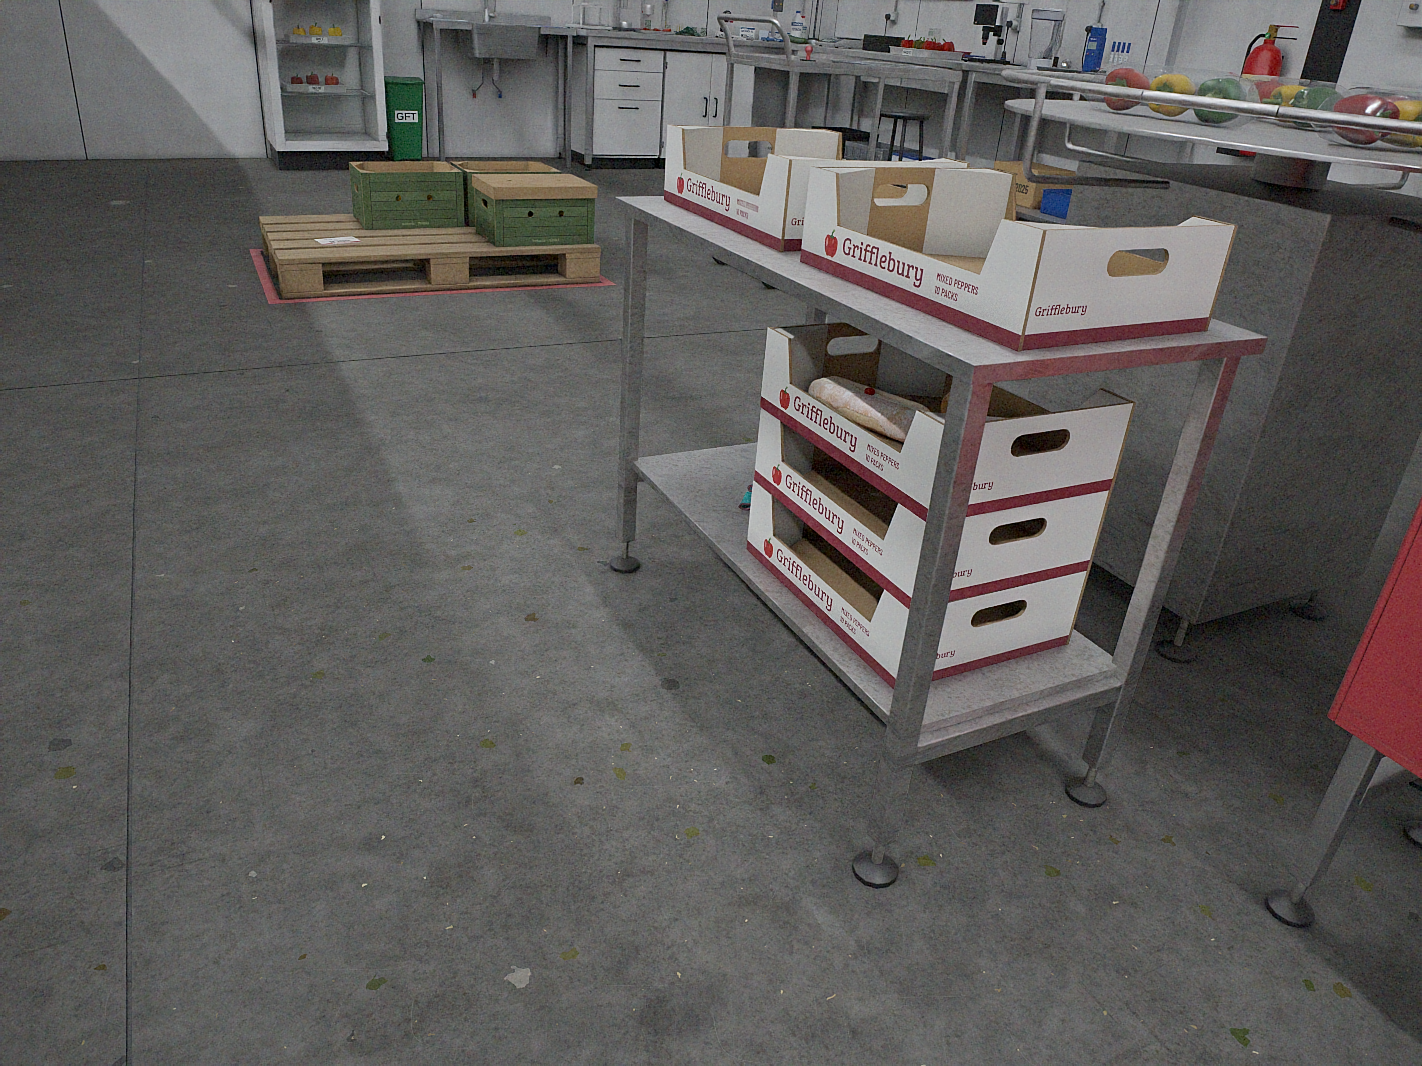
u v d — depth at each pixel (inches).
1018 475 46.74
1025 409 54.81
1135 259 46.98
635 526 75.76
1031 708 50.36
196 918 45.43
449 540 79.34
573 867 49.99
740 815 54.13
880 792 48.45
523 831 51.95
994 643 51.75
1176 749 61.71
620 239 188.62
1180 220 63.79
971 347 39.27
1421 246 60.40
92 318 124.76
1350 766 45.71
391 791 53.85
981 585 49.25
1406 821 56.91
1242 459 62.44
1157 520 49.43
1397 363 64.92
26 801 51.00
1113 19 203.11
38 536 75.35
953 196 53.24
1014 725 49.94
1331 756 62.00
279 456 91.31
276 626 66.98
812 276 48.43
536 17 267.60
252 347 118.43
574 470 92.95
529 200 148.81
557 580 74.98
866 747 60.00
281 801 52.54
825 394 55.46
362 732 58.00
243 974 43.01
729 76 162.00
